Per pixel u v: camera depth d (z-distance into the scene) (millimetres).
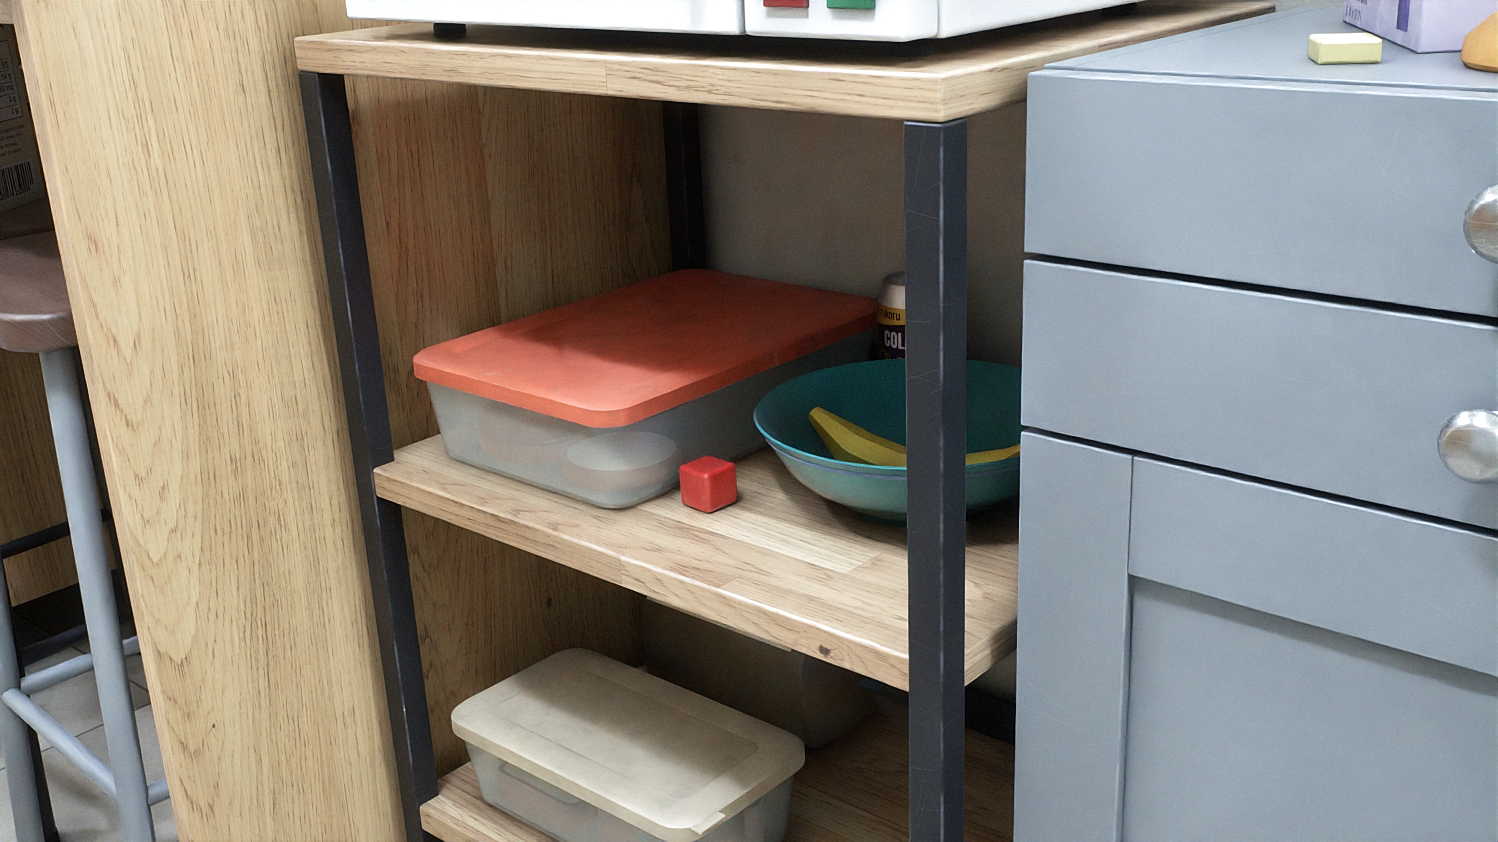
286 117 1165
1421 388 708
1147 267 783
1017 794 945
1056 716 907
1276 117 716
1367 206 700
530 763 1248
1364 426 731
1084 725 895
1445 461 680
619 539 1081
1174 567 824
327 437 1250
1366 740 787
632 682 1352
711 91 874
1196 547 811
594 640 1541
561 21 946
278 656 1255
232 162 1138
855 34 803
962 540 873
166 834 1564
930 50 848
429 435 1330
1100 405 825
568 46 981
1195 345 778
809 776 1361
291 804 1294
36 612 2070
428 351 1224
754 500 1137
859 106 808
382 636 1297
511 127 1332
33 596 1857
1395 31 826
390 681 1310
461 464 1235
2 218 1463
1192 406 789
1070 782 914
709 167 1477
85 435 1174
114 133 1066
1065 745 908
